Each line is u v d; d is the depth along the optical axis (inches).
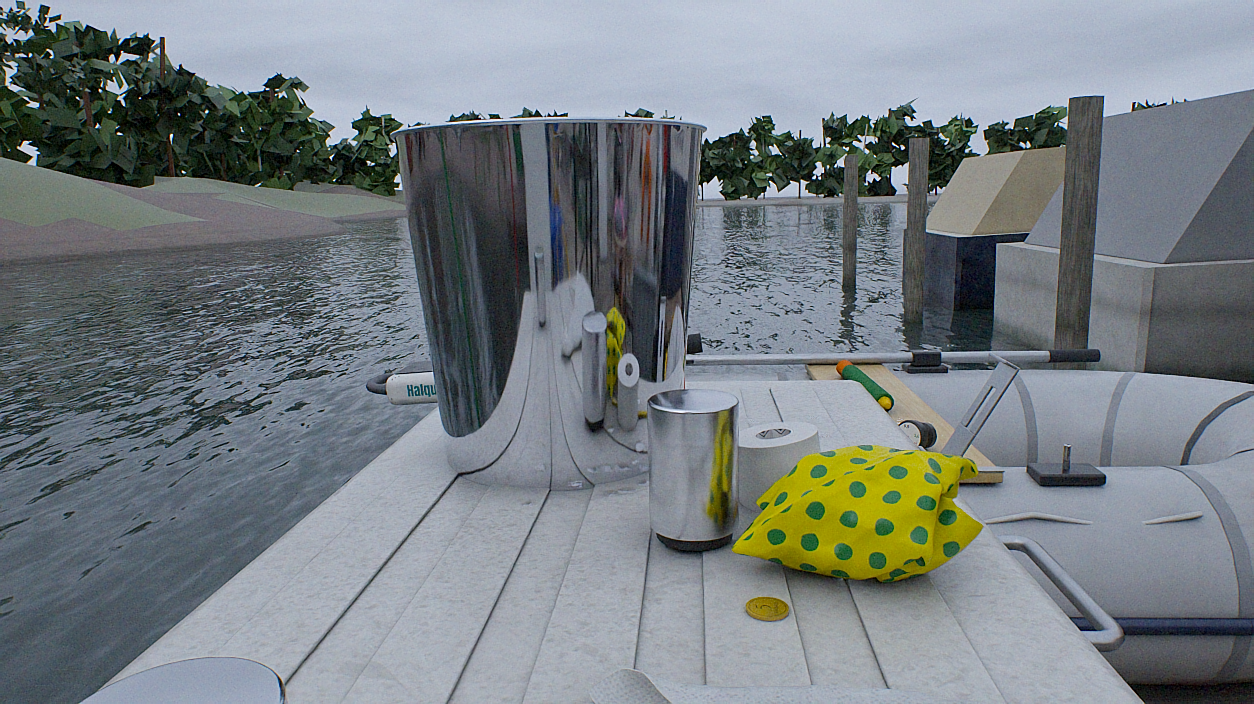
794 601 18.46
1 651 92.21
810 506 18.78
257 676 9.18
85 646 93.03
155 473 154.39
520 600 18.87
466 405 26.14
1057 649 16.17
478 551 21.30
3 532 127.20
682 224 26.16
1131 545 46.34
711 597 18.52
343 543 22.02
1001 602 18.10
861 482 18.85
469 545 21.69
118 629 96.74
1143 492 48.64
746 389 38.62
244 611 18.66
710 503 20.49
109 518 132.15
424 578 20.11
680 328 27.28
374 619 18.17
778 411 34.57
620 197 24.07
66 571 112.80
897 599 18.15
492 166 23.42
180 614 100.10
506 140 23.13
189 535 124.50
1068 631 16.86
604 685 14.62
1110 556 46.19
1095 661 15.77
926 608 17.72
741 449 23.36
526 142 23.09
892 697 13.83
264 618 18.08
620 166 23.84
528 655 16.57
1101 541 46.62
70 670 88.14
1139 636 45.85
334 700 15.20
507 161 23.29
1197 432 64.71
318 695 15.37
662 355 26.49
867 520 18.24
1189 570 45.61
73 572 112.44
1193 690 50.37
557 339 24.61
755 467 23.12
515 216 23.68
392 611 18.51
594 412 25.44
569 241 23.89
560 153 23.21
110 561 115.78
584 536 22.07
